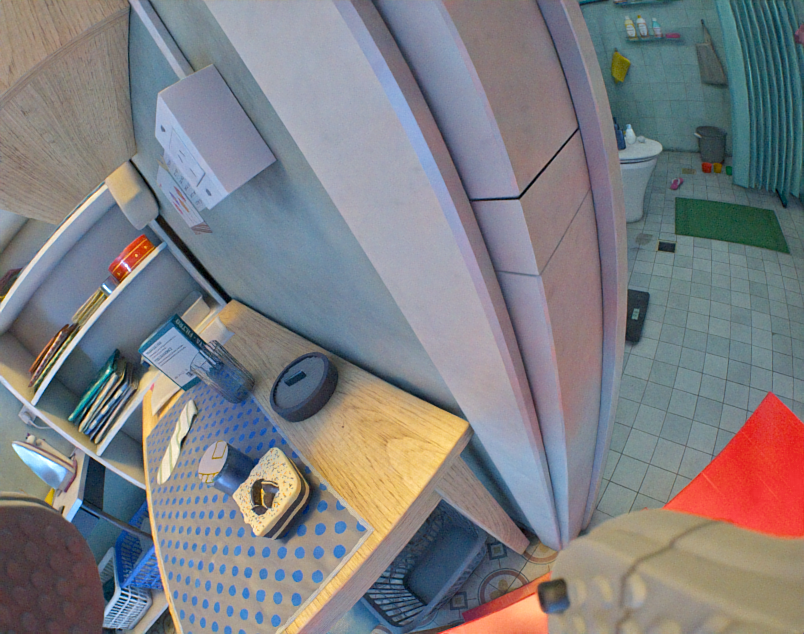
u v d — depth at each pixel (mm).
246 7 66
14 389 536
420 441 300
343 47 68
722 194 1264
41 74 79
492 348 148
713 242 1116
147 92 199
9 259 607
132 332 1064
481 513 431
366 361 406
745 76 618
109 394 832
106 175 386
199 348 585
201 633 213
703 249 1128
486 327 138
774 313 737
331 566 239
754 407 632
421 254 128
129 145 363
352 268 220
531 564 734
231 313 846
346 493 292
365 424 346
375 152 98
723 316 887
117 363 984
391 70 71
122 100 224
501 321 136
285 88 94
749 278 892
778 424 145
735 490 143
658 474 718
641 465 766
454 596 755
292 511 275
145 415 681
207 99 128
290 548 267
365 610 809
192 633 215
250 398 488
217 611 232
